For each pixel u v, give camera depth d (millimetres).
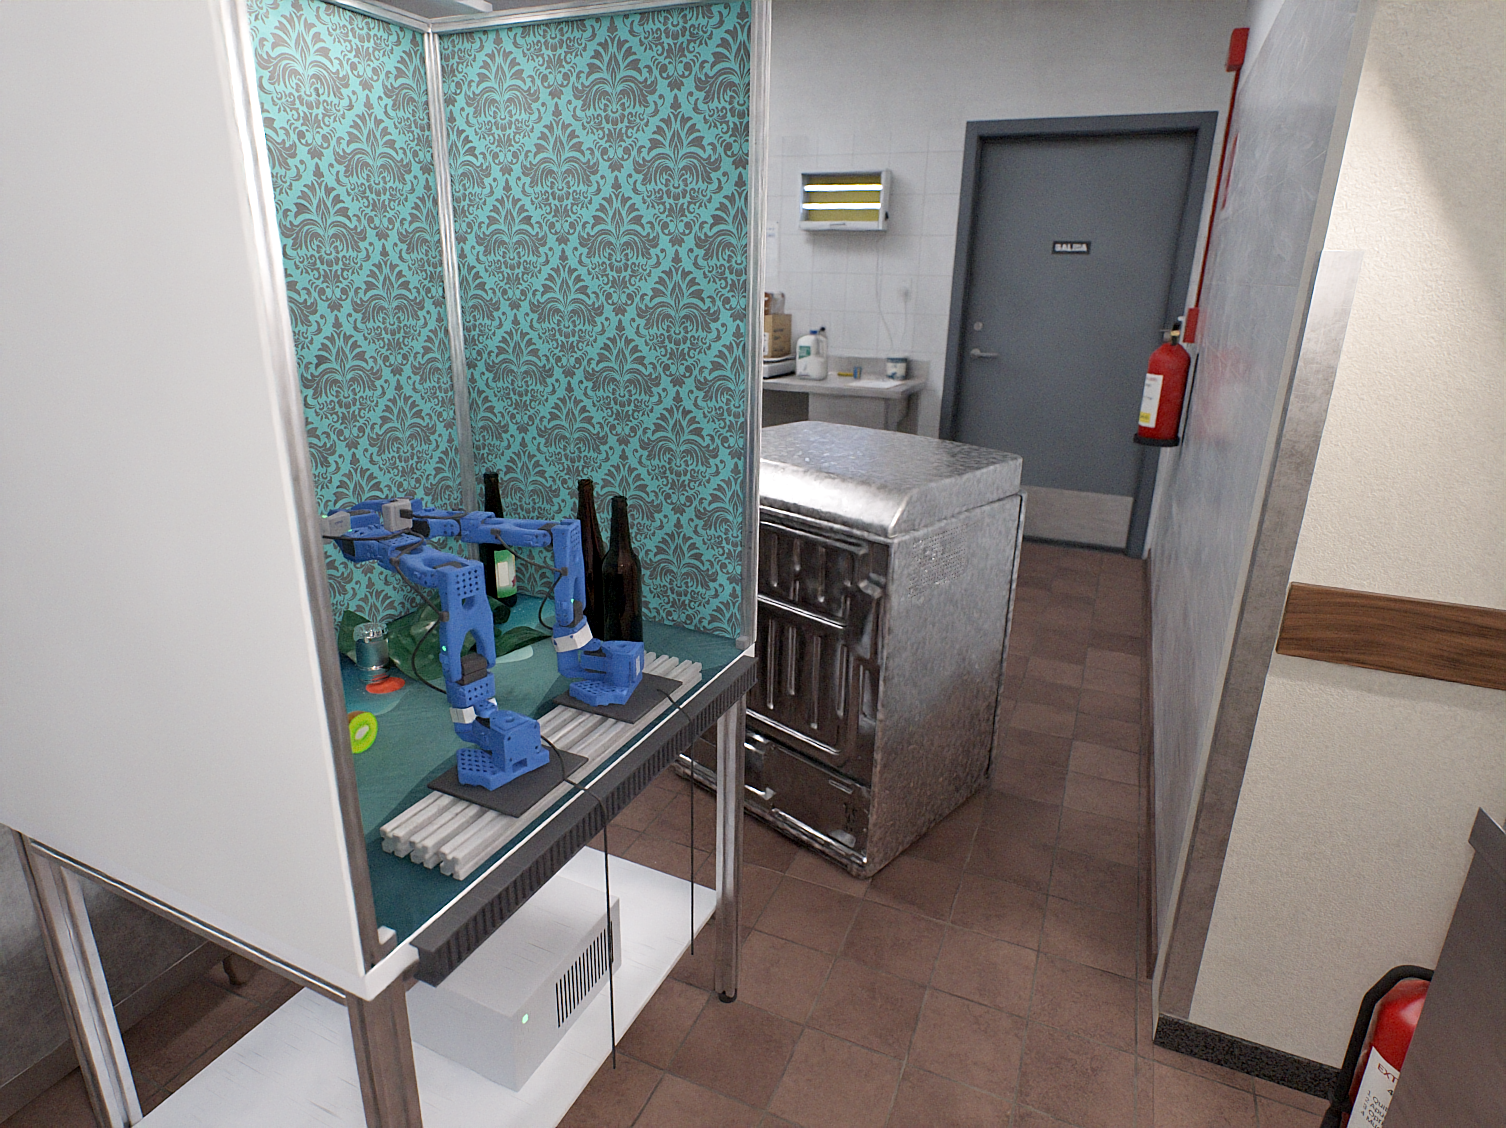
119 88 604
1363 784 1406
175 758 824
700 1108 1527
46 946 1122
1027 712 2942
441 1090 1294
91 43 604
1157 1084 1593
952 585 2025
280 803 769
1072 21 4035
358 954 787
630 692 1249
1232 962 1578
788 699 2126
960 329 4617
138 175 621
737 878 1672
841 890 2074
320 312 1359
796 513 1968
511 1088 1295
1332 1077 1553
